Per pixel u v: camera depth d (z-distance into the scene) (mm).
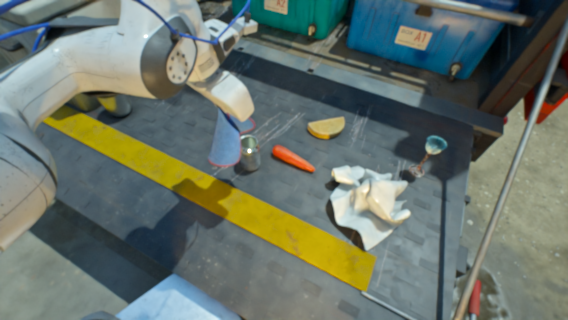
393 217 739
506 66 986
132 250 1478
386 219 748
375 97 1141
